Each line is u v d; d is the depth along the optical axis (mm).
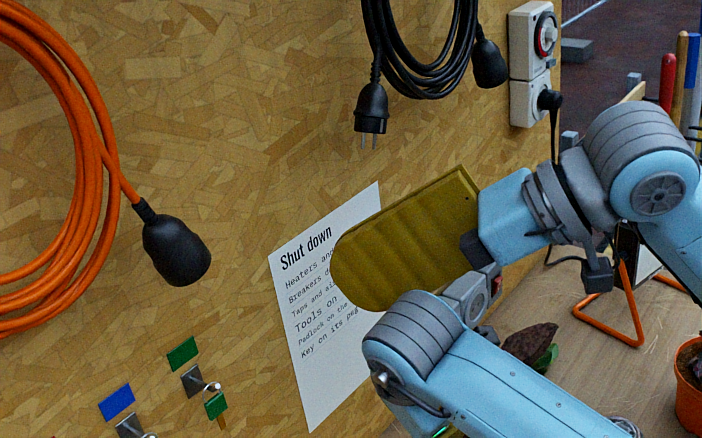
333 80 764
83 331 587
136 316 629
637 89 1632
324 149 783
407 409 633
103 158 485
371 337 559
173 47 586
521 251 514
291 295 802
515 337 1094
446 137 993
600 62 5143
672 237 490
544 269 1396
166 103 596
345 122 800
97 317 595
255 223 724
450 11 918
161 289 645
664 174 439
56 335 566
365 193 867
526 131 1211
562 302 1293
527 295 1328
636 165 442
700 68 1473
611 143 465
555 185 480
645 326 1198
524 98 1101
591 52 5264
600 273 545
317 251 820
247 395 785
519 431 506
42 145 515
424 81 776
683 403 964
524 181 509
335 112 781
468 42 823
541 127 1261
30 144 507
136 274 617
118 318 613
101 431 629
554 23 1073
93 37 525
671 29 5707
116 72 549
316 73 739
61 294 503
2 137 488
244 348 760
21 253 523
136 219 602
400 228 602
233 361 751
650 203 459
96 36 527
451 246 603
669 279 1288
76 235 490
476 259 532
